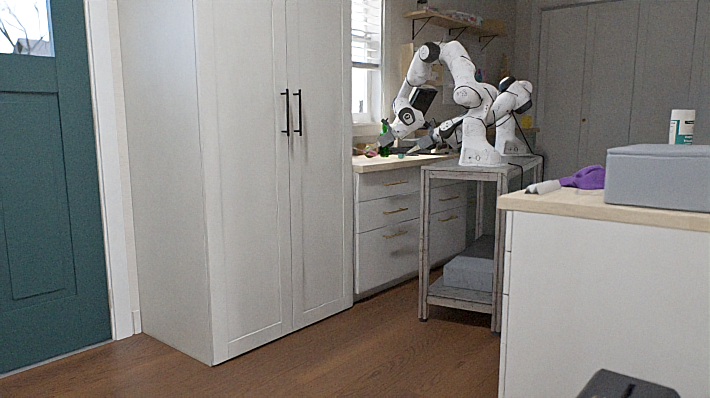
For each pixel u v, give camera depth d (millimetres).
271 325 2301
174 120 2029
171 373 2036
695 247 1239
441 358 2156
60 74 2066
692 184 1257
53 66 2044
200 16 1865
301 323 2442
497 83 5106
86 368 2079
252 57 2072
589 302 1415
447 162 2621
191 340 2160
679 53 4458
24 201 2019
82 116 2147
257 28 2076
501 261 2315
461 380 1974
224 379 1987
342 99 2507
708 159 1231
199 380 1980
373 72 3692
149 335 2397
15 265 2018
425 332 2421
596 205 1377
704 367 1259
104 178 2221
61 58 2063
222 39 1956
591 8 4850
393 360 2140
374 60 3672
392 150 3550
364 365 2097
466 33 4529
